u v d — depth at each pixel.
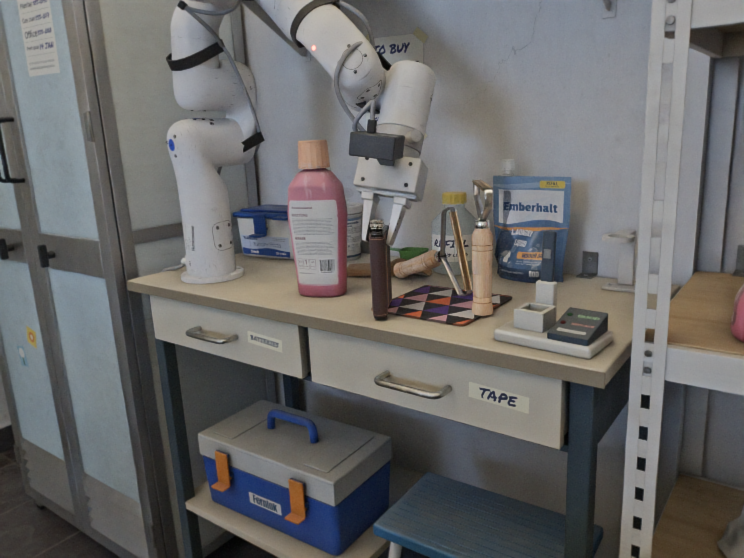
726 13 0.568
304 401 1.669
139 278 1.254
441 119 1.228
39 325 1.557
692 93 0.955
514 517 1.066
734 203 0.954
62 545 1.732
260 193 1.592
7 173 1.395
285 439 1.276
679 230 1.010
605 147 1.051
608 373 0.695
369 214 0.920
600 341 0.733
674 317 0.758
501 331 0.784
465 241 1.133
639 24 0.978
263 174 1.569
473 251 0.873
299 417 1.266
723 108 0.921
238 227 1.544
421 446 1.451
